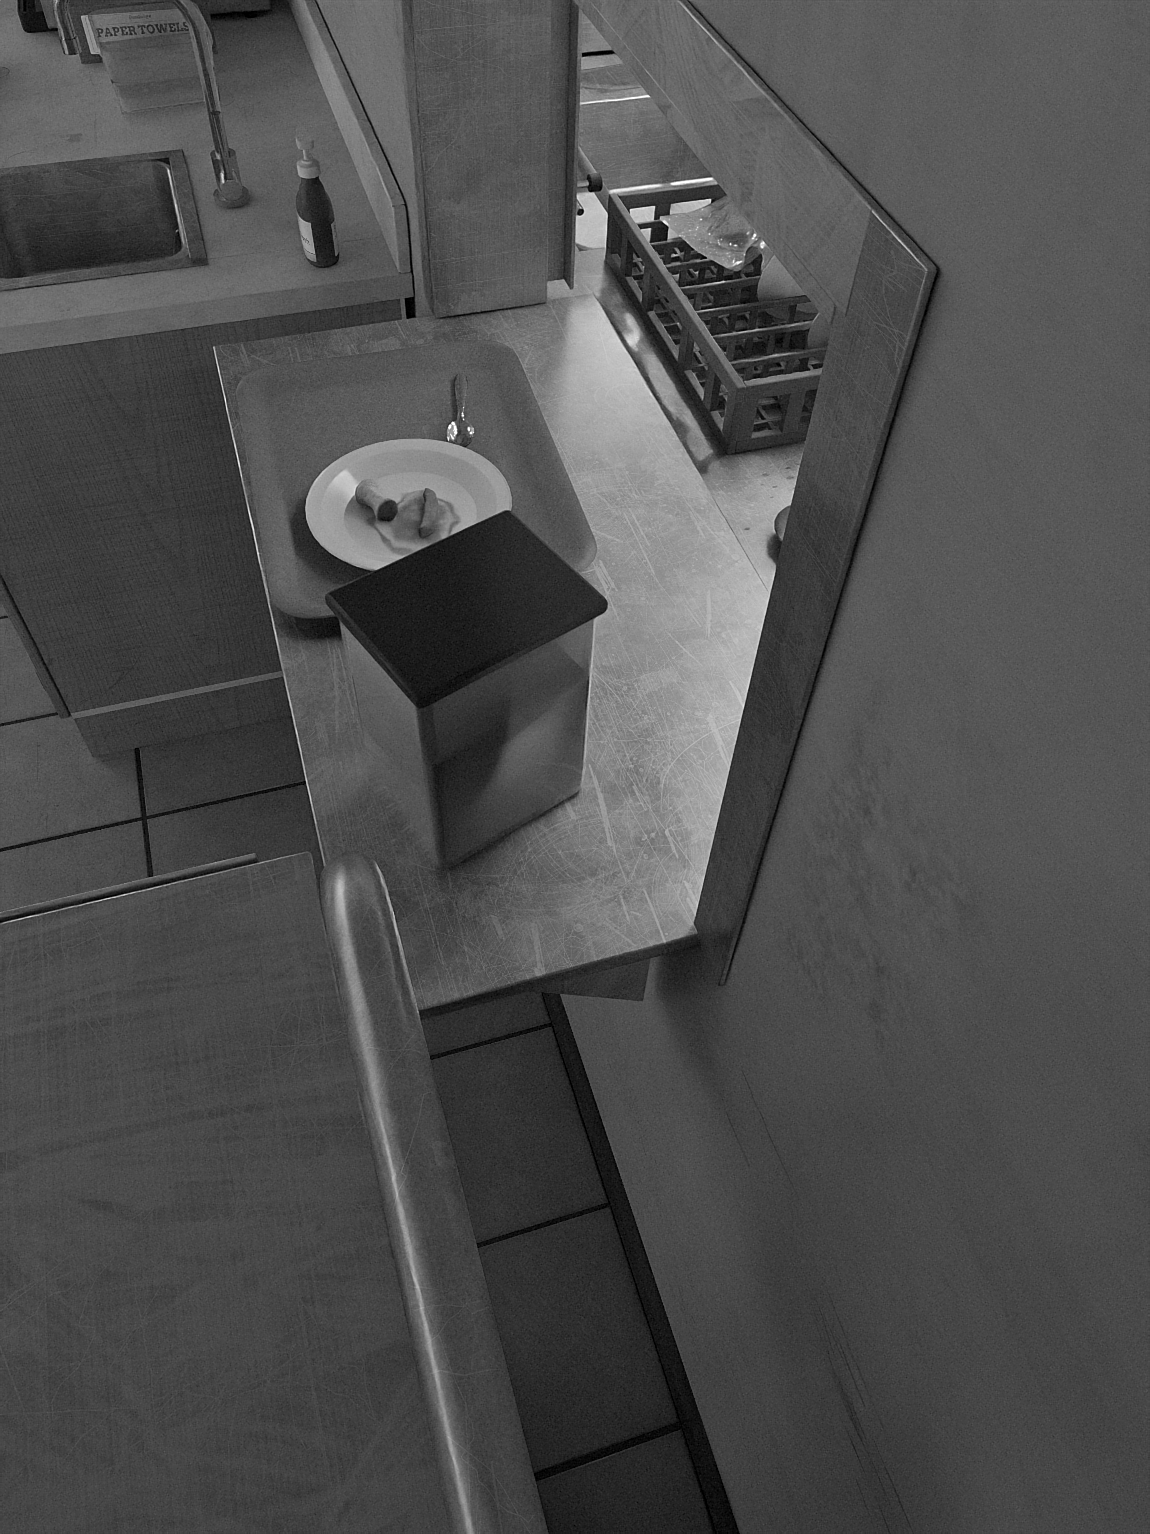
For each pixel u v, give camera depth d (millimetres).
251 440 1336
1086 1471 552
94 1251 348
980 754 502
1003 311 421
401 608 865
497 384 1449
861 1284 795
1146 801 405
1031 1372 584
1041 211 390
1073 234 378
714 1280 1231
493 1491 298
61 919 417
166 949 411
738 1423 1275
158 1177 362
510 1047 1890
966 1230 619
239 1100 378
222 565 1961
